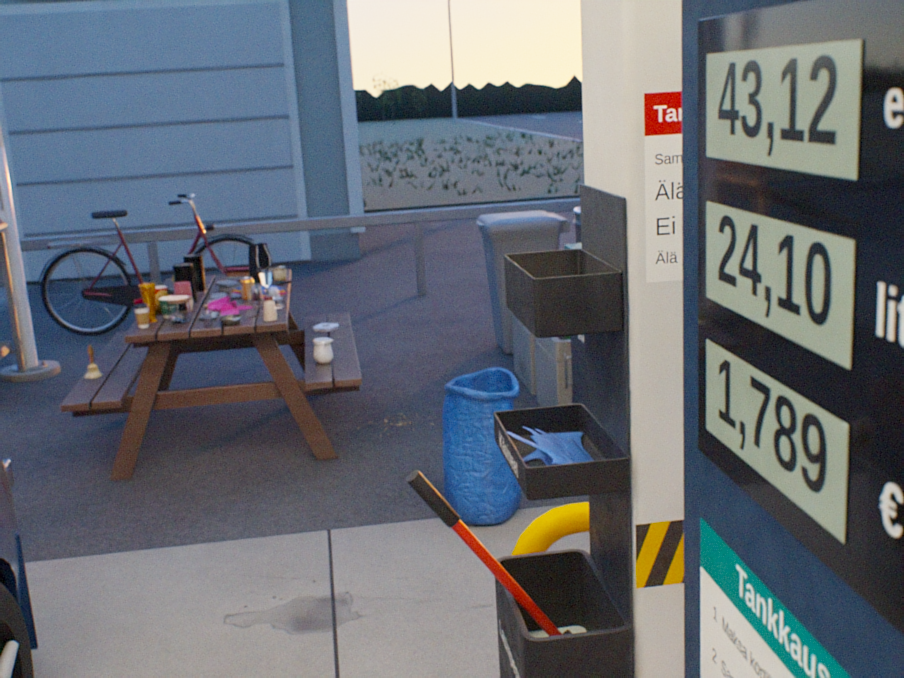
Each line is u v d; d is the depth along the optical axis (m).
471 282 9.375
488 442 4.114
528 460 1.914
